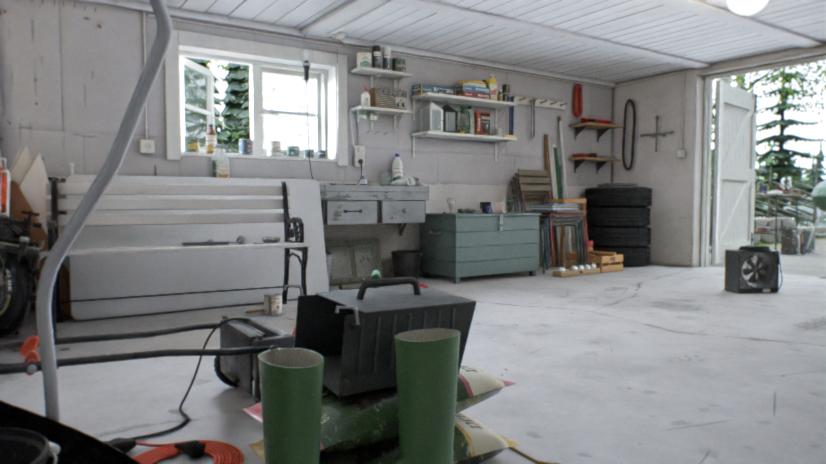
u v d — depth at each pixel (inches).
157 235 136.81
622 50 194.43
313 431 39.05
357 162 185.48
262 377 40.06
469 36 180.95
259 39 168.09
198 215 135.20
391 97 185.73
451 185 207.95
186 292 138.44
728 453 60.52
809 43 185.48
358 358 49.56
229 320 76.45
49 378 47.04
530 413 71.84
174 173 157.01
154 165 143.16
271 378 39.01
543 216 207.71
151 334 72.61
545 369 90.56
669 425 68.03
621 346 104.77
